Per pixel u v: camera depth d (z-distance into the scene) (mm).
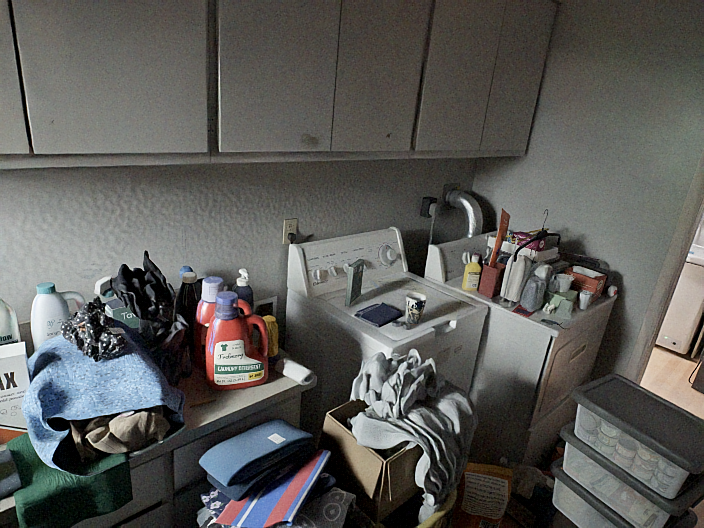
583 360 2356
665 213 2226
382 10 1606
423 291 2190
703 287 3554
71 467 1031
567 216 2570
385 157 1883
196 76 1242
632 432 1501
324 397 2026
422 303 1805
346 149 1696
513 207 2798
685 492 1497
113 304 1369
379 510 1387
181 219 1687
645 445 1470
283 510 1131
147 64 1151
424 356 1863
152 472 1185
